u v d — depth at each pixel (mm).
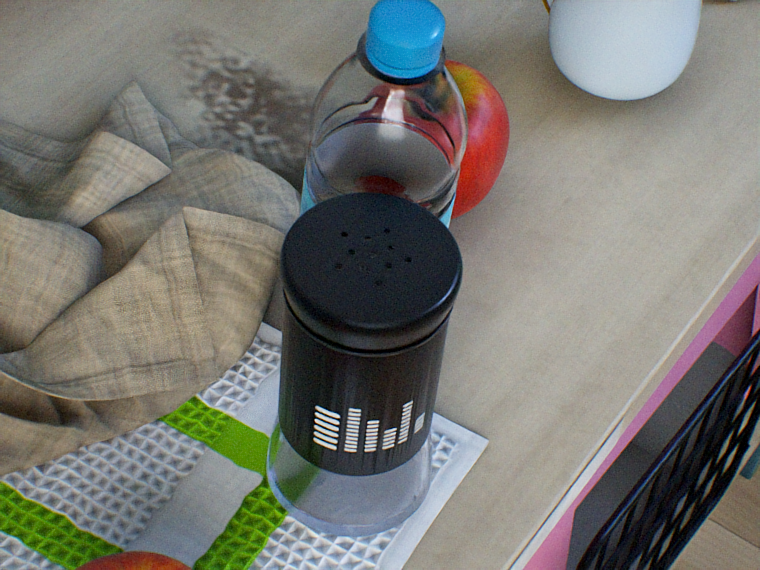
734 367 957
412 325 538
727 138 782
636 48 751
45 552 609
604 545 899
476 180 703
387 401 568
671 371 931
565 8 761
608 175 760
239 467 639
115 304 649
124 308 650
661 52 755
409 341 546
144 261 658
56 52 785
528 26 823
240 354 667
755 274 990
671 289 719
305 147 757
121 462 637
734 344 1120
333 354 551
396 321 536
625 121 784
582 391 680
